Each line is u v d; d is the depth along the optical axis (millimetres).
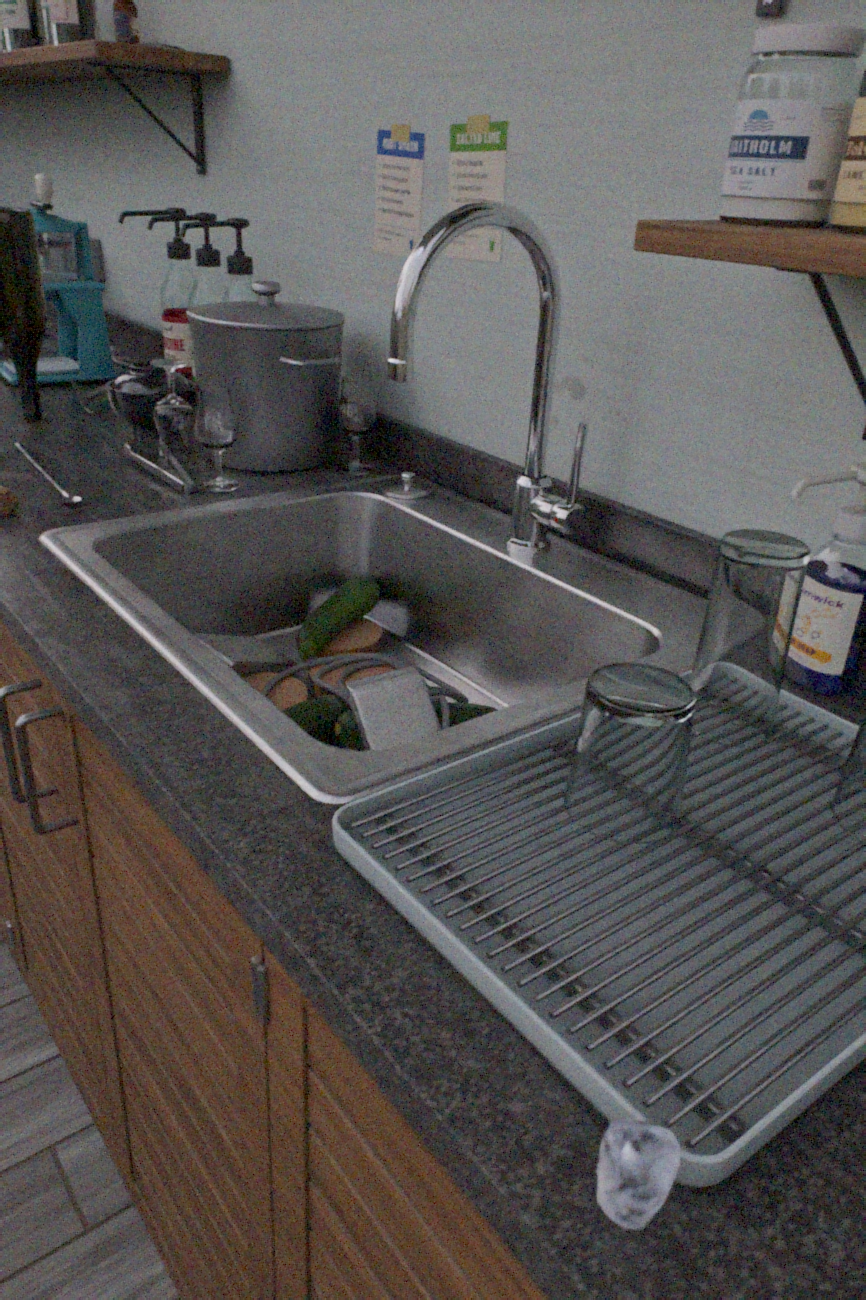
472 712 1039
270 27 1423
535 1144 436
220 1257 949
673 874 580
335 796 658
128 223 1988
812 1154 439
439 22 1148
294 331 1245
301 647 1140
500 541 1126
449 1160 448
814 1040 473
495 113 1111
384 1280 615
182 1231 1060
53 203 2299
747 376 932
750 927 564
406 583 1244
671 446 1024
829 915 555
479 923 555
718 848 604
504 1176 421
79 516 1140
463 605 1158
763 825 629
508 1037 488
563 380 1125
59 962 1279
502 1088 461
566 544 1124
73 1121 1438
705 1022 480
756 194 701
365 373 1442
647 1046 469
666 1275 388
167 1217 1107
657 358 1011
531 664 1080
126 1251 1275
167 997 880
